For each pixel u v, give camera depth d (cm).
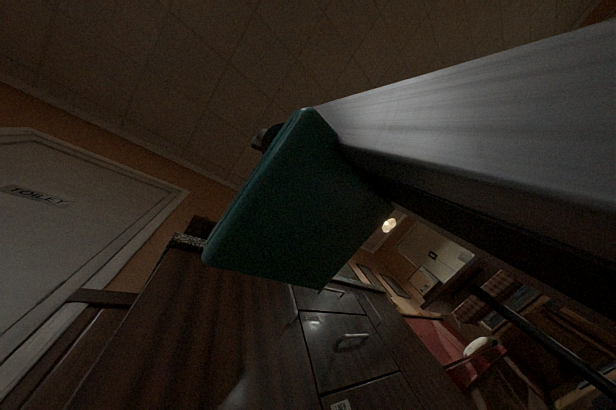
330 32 192.6
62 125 130.2
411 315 204.6
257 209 22.2
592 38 7.6
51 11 127.1
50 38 132.2
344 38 199.9
